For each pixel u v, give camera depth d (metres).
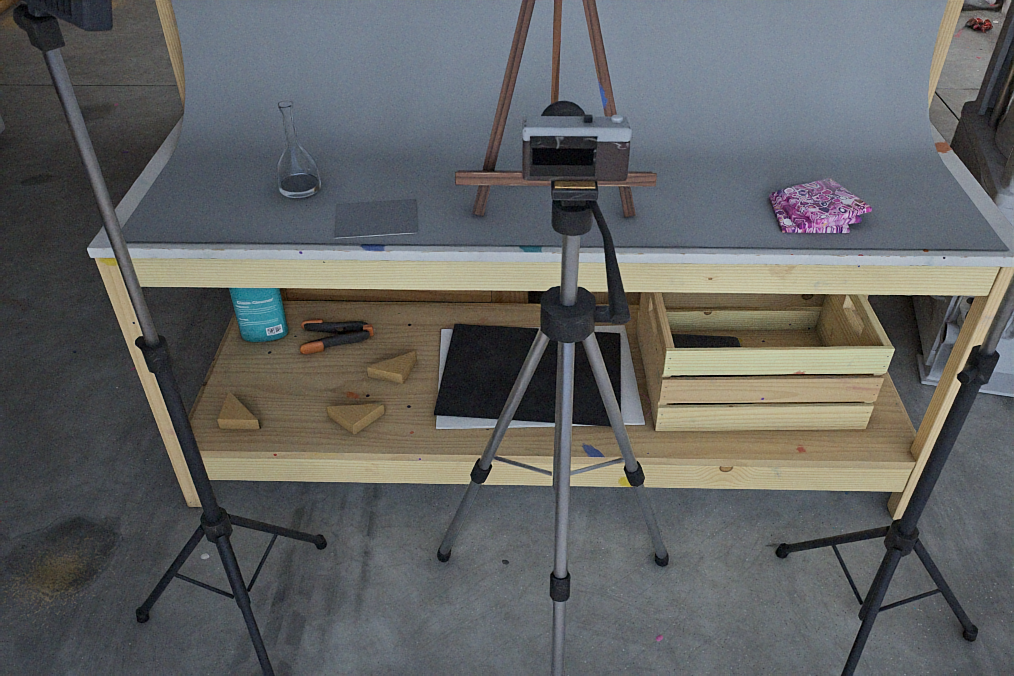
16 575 1.597
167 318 2.186
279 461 1.628
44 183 2.723
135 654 1.472
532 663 1.454
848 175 1.462
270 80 1.585
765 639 1.484
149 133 2.985
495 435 1.304
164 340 1.115
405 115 1.576
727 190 1.427
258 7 1.528
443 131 1.564
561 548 1.193
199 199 1.419
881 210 1.375
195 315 2.195
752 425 1.636
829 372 1.551
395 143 1.551
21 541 1.657
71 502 1.729
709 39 1.538
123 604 1.548
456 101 1.577
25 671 1.450
